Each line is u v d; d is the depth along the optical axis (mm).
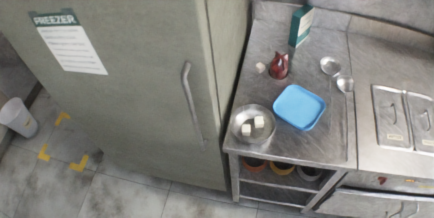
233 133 937
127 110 968
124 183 1788
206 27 604
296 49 1216
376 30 1208
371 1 1107
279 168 1198
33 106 2245
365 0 1114
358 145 925
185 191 1737
